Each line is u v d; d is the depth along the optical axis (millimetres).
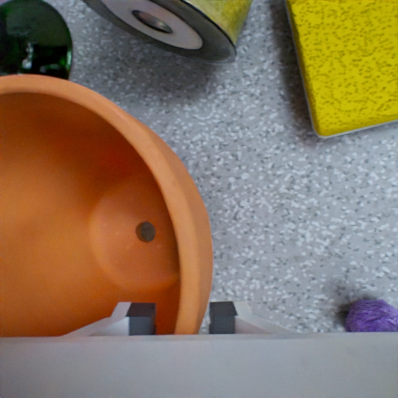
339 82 188
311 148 221
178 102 243
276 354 79
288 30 225
